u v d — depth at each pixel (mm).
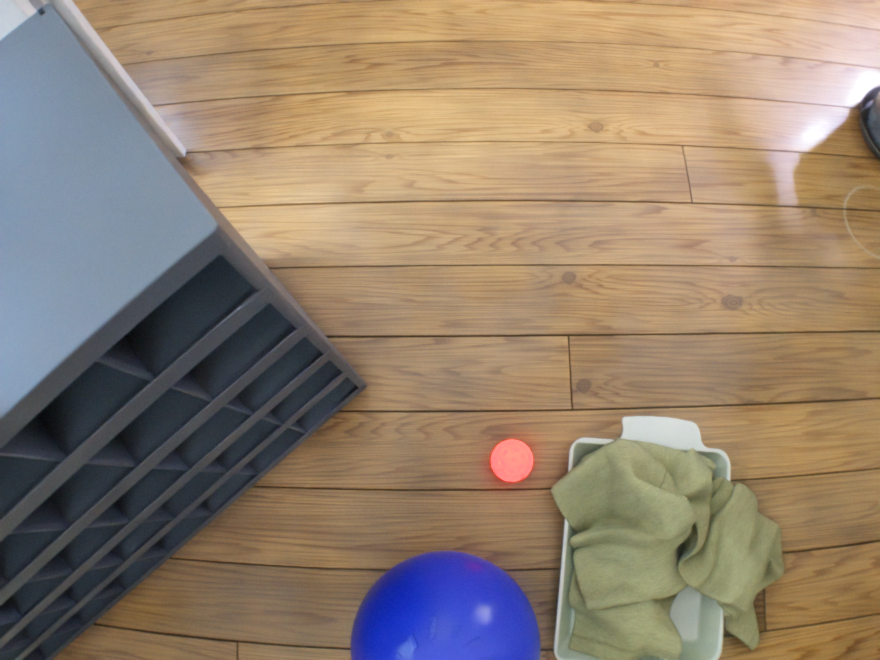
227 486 865
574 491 812
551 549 849
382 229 1000
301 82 1093
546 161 1032
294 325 540
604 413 905
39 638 669
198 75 1108
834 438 882
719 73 1088
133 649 808
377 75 1093
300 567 848
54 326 324
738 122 1054
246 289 452
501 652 608
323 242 995
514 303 958
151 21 1162
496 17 1131
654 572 764
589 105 1066
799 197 1007
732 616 750
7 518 394
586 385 918
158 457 531
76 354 324
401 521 865
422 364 933
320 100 1080
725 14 1135
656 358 928
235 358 554
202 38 1137
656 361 927
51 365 317
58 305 328
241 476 870
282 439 885
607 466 801
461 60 1100
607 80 1082
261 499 876
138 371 406
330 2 1154
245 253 393
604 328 943
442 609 623
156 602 830
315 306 963
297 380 658
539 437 897
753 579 758
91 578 704
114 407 426
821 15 1140
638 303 954
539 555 847
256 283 428
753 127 1051
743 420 896
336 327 952
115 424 422
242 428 645
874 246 978
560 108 1064
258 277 423
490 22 1128
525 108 1065
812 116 1059
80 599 696
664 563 760
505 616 637
